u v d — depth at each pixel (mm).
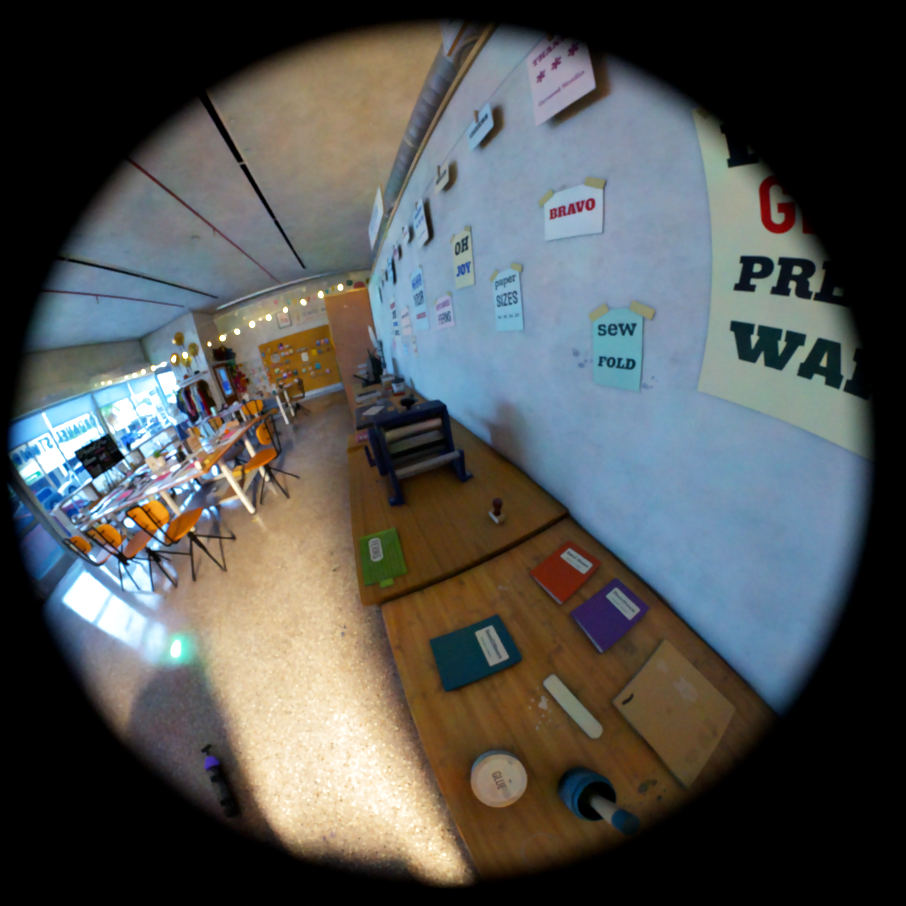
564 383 472
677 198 106
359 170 1471
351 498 735
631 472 362
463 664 296
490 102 185
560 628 331
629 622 283
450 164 431
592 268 289
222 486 1869
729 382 158
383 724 546
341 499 1935
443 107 270
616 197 175
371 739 485
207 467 1201
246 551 1411
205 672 564
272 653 773
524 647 316
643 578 354
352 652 838
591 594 372
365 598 424
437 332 1073
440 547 532
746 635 120
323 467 2480
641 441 327
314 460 2664
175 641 644
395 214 1016
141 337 2678
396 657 325
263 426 1746
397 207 946
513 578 450
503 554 510
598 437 424
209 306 3633
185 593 976
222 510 1902
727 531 185
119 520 1120
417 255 960
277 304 5061
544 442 606
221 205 1100
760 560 128
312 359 6268
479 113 211
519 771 125
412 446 724
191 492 1863
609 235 227
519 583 436
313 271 4499
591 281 305
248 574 1220
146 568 1076
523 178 287
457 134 326
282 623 939
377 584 454
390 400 1677
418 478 794
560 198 254
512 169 291
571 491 548
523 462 735
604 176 165
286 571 1270
